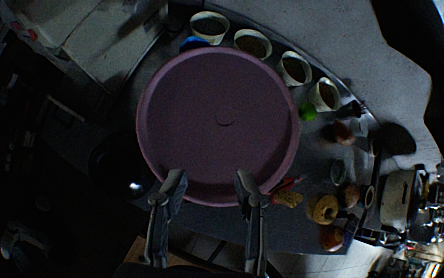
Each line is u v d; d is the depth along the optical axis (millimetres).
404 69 192
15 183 524
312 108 403
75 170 1021
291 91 459
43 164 930
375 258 1615
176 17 423
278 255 1255
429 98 157
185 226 360
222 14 385
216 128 200
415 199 271
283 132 217
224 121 204
